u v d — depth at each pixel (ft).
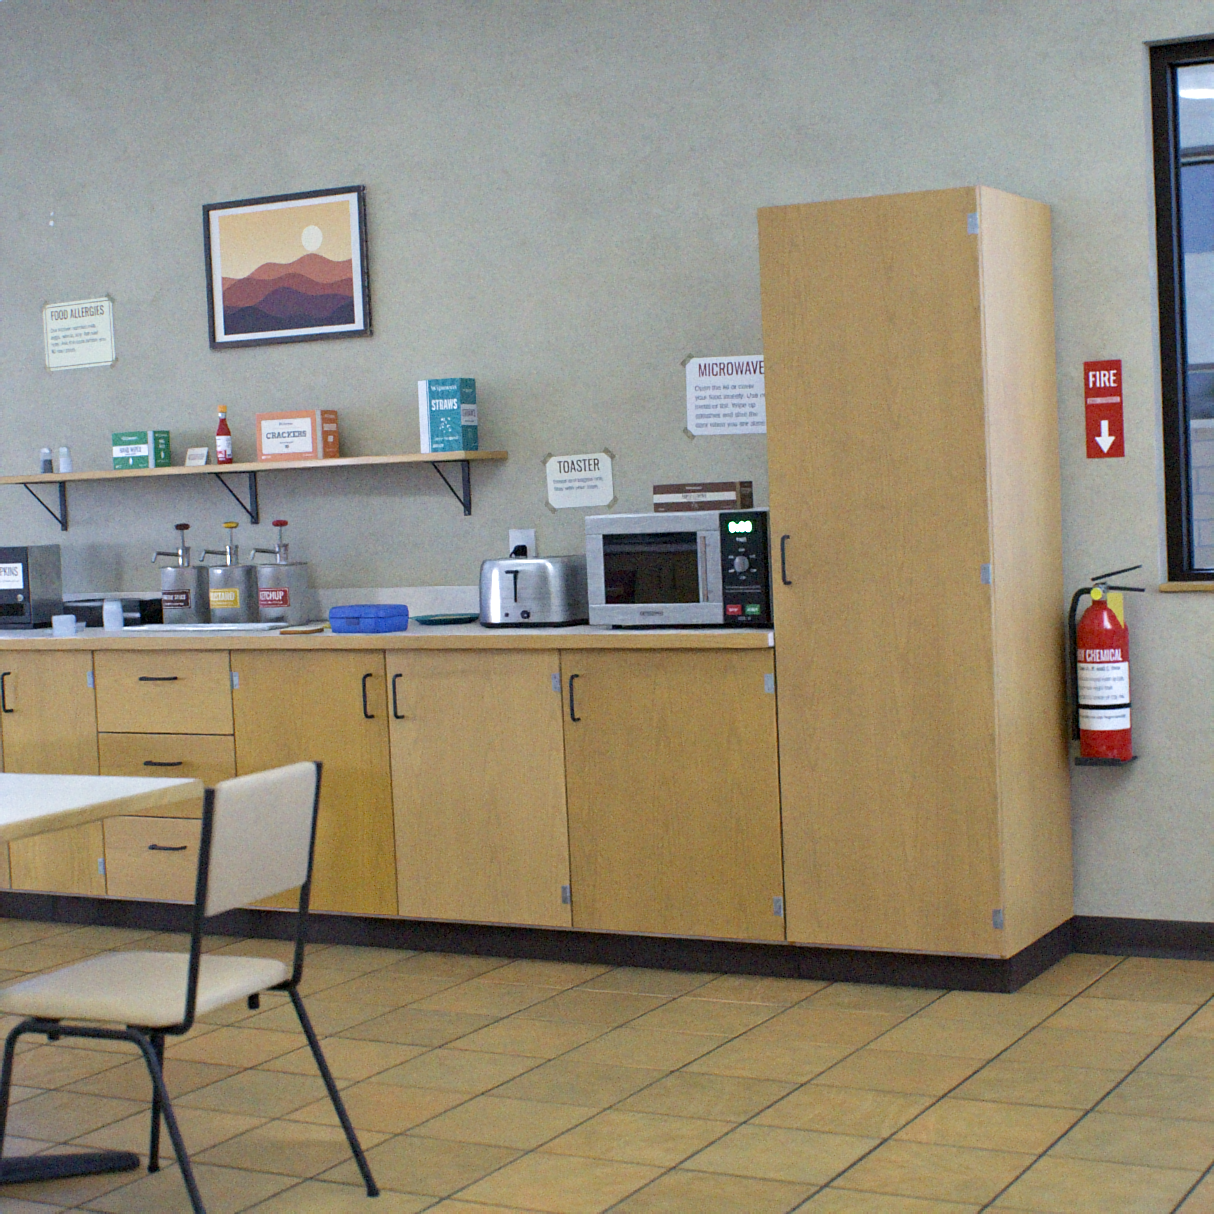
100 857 22.118
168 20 23.378
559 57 21.161
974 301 17.390
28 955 21.170
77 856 22.265
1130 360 18.735
